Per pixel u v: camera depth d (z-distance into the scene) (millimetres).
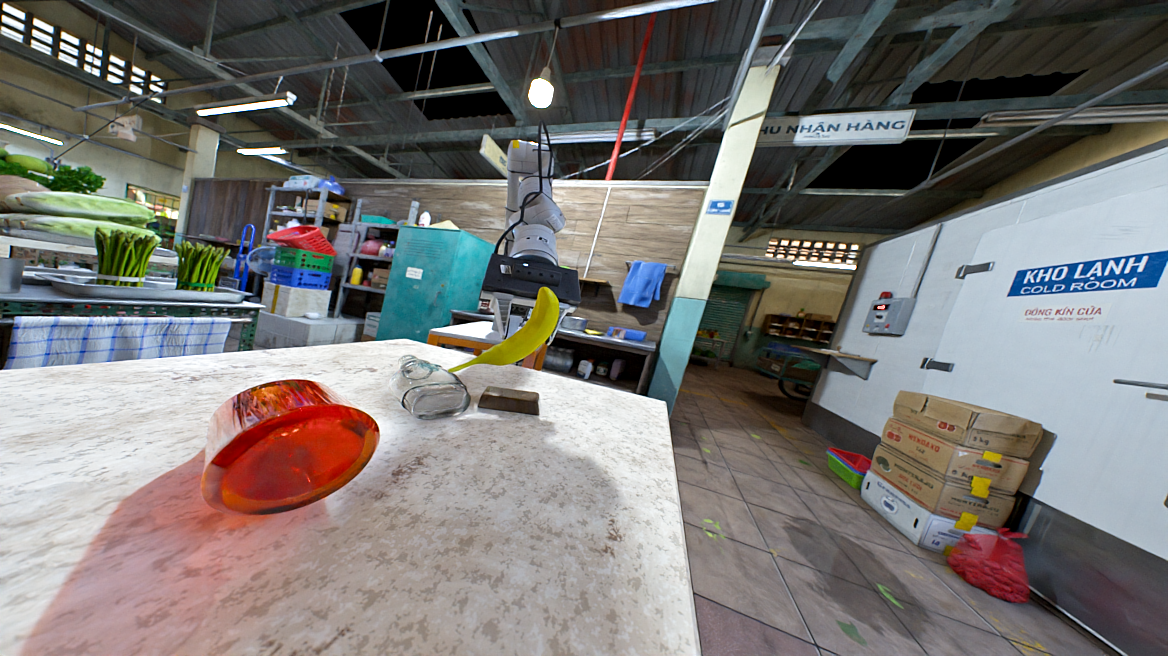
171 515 150
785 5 2601
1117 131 2886
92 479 164
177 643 102
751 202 5332
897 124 1759
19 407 218
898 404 1427
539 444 285
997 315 1350
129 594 114
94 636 101
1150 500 838
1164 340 894
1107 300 1032
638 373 2060
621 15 1235
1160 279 934
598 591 145
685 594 151
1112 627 837
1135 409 908
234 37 4078
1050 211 1337
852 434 2084
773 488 1441
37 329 636
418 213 2739
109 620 106
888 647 743
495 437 285
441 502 188
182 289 940
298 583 127
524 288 348
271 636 108
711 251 1896
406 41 3713
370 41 3816
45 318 643
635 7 1200
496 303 330
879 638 763
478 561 151
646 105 3859
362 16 3514
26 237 900
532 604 134
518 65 3691
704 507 1202
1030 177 3519
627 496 225
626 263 2076
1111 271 1042
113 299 765
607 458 279
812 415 2595
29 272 834
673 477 263
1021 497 1096
